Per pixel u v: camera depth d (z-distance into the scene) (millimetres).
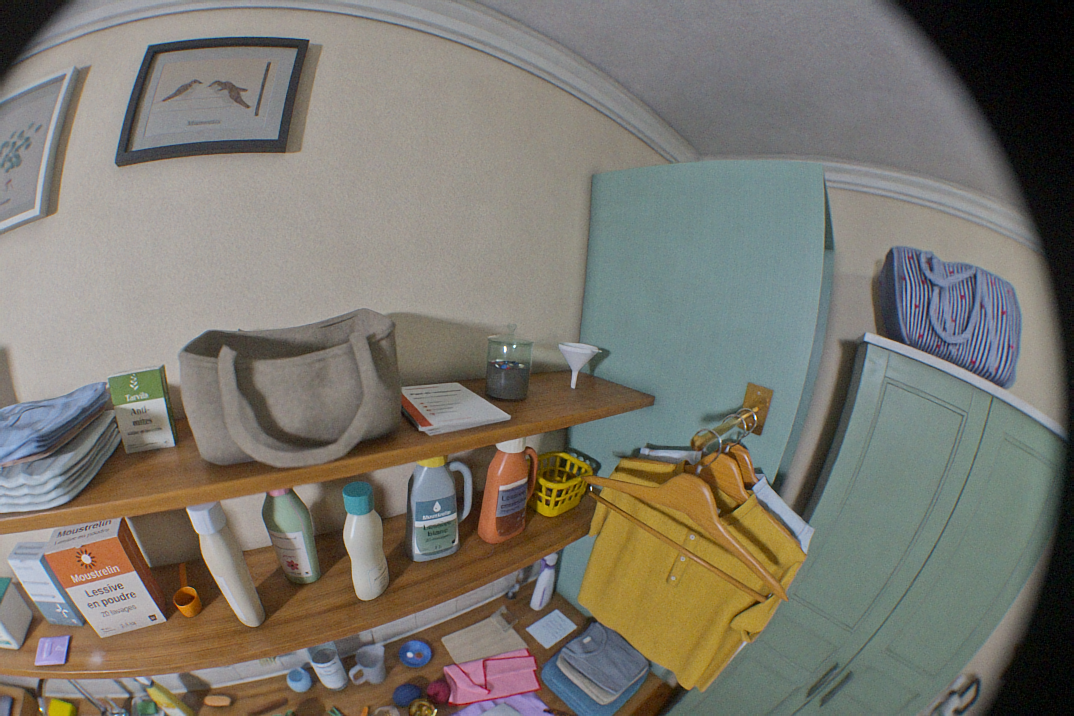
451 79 519
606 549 761
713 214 564
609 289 850
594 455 986
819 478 837
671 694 1392
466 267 711
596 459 981
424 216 620
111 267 324
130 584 338
